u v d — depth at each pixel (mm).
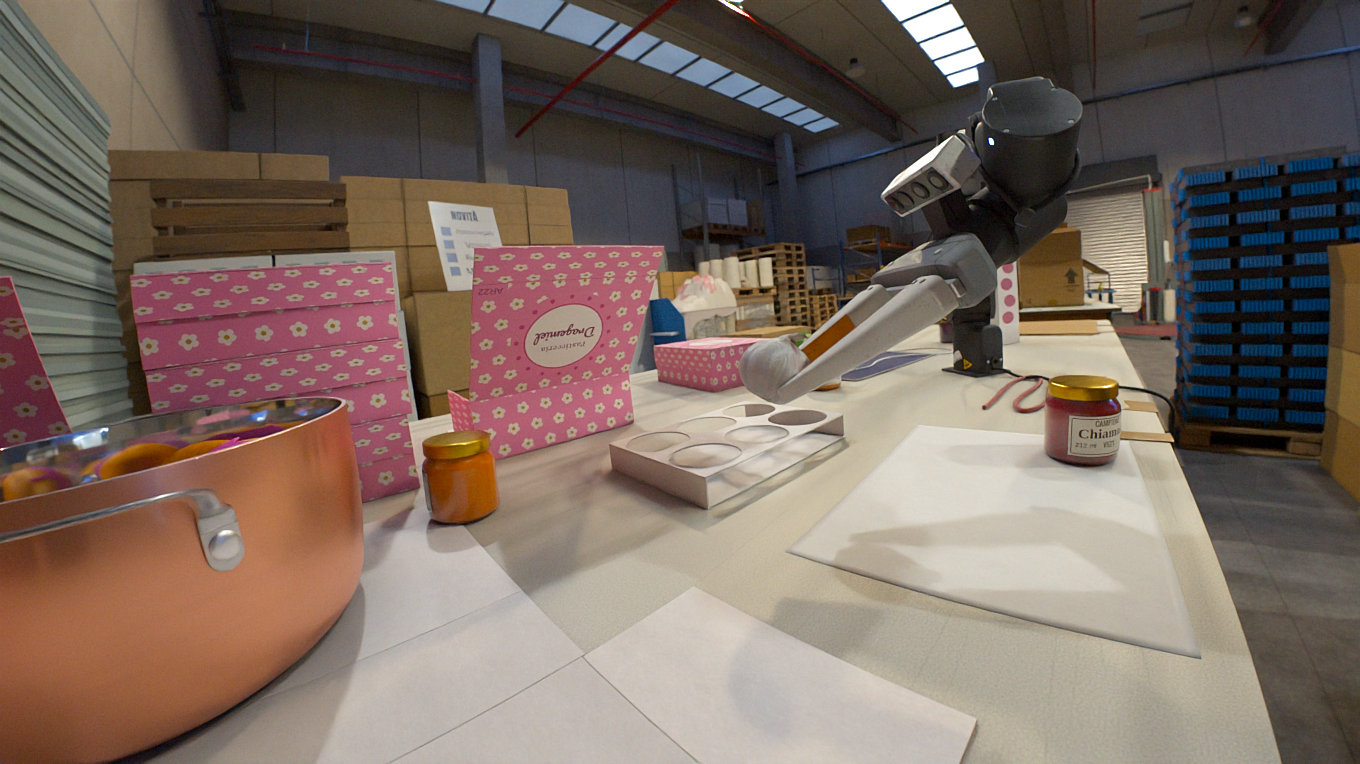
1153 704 114
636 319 570
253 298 328
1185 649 130
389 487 407
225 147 5344
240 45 4868
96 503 102
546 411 545
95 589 98
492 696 163
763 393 287
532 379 523
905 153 12084
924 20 7414
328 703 152
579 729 147
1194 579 165
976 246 231
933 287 234
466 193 2125
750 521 313
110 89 1820
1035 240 269
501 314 444
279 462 167
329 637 196
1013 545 232
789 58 8100
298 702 151
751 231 13831
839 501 327
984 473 334
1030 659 151
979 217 270
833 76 9271
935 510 290
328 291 374
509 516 352
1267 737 86
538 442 538
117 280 1155
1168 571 175
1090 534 224
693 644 192
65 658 89
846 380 776
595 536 311
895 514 294
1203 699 108
